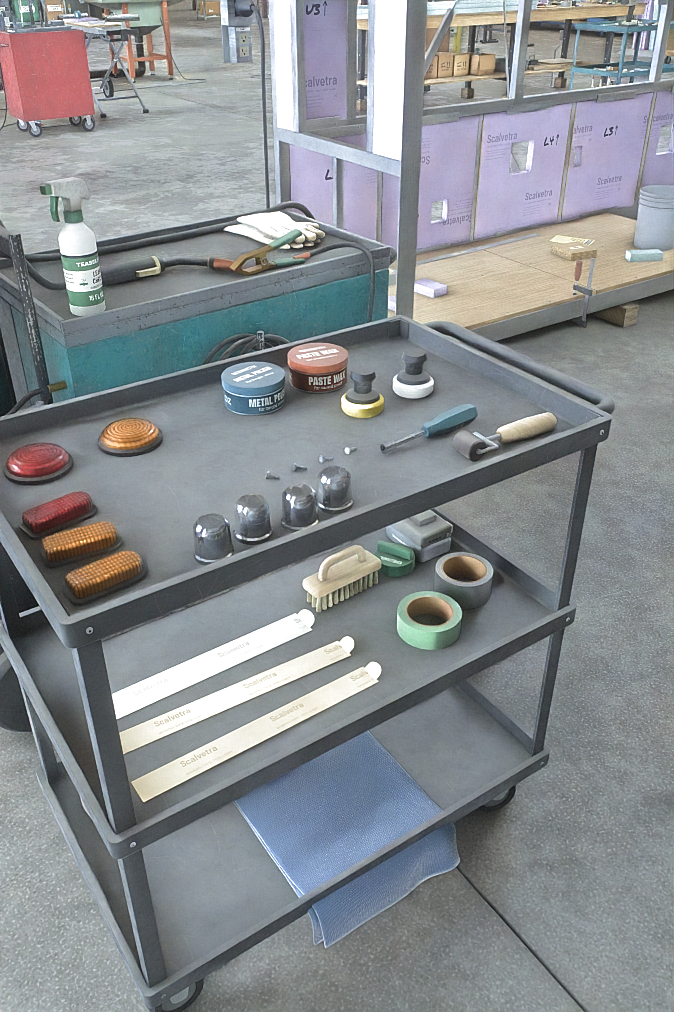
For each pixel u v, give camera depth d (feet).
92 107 26.583
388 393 4.770
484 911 5.189
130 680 4.587
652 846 5.555
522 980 4.843
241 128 27.270
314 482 3.987
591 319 13.308
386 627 4.930
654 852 5.518
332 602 5.091
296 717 4.351
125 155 23.889
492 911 5.189
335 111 12.188
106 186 20.828
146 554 3.524
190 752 4.167
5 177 21.702
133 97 29.853
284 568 5.391
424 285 12.409
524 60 13.616
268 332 6.335
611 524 8.625
